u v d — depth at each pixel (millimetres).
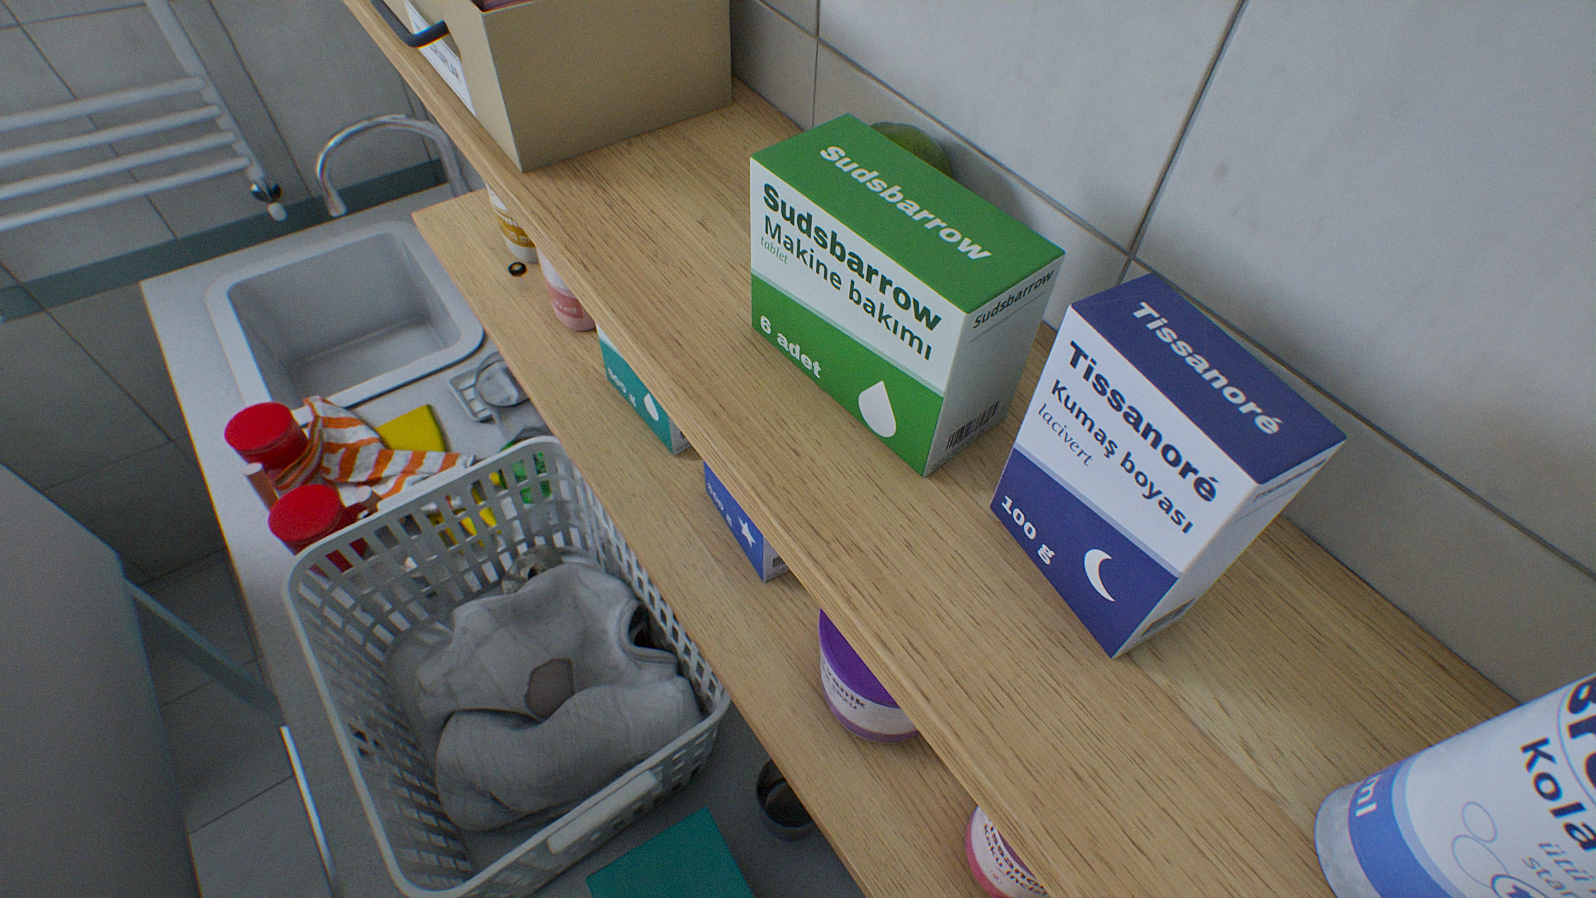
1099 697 318
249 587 1098
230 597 2052
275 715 1619
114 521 1902
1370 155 281
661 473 755
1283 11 283
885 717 547
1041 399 306
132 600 1238
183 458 1898
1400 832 248
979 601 342
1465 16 245
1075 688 320
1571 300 254
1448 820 231
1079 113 371
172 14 1298
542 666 911
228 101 1481
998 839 484
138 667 1093
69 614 999
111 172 1377
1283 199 312
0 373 1562
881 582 346
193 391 1307
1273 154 308
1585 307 252
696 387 409
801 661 648
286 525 1024
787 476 378
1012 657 327
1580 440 269
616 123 531
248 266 1484
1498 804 216
